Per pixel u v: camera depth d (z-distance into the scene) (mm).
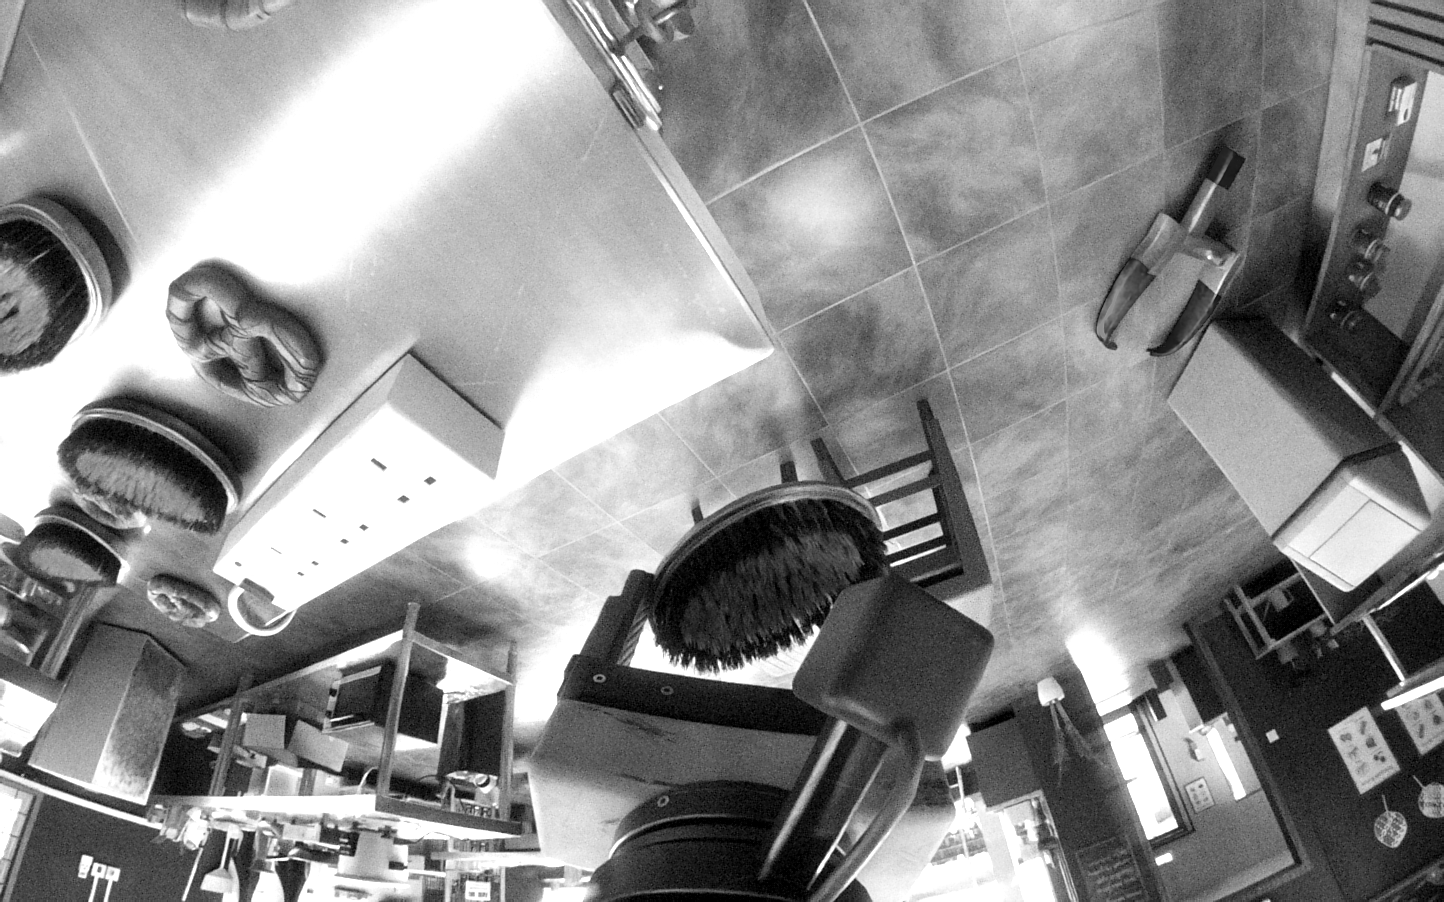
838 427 1454
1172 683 5000
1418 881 1607
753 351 244
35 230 114
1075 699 4023
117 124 119
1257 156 940
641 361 240
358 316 201
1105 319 1262
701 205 233
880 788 122
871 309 1196
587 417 259
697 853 92
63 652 685
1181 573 2863
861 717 74
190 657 2178
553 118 162
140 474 196
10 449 201
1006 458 1656
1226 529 2524
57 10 84
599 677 154
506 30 139
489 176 172
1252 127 886
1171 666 4920
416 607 1749
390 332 209
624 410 259
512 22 137
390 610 1889
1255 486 1193
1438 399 882
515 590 1849
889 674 76
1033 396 1465
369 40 130
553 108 160
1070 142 932
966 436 1550
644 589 228
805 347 1252
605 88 159
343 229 174
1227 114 868
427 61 140
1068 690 4103
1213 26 730
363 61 135
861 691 75
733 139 899
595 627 198
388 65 138
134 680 1792
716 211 995
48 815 1646
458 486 232
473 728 2134
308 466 221
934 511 1809
